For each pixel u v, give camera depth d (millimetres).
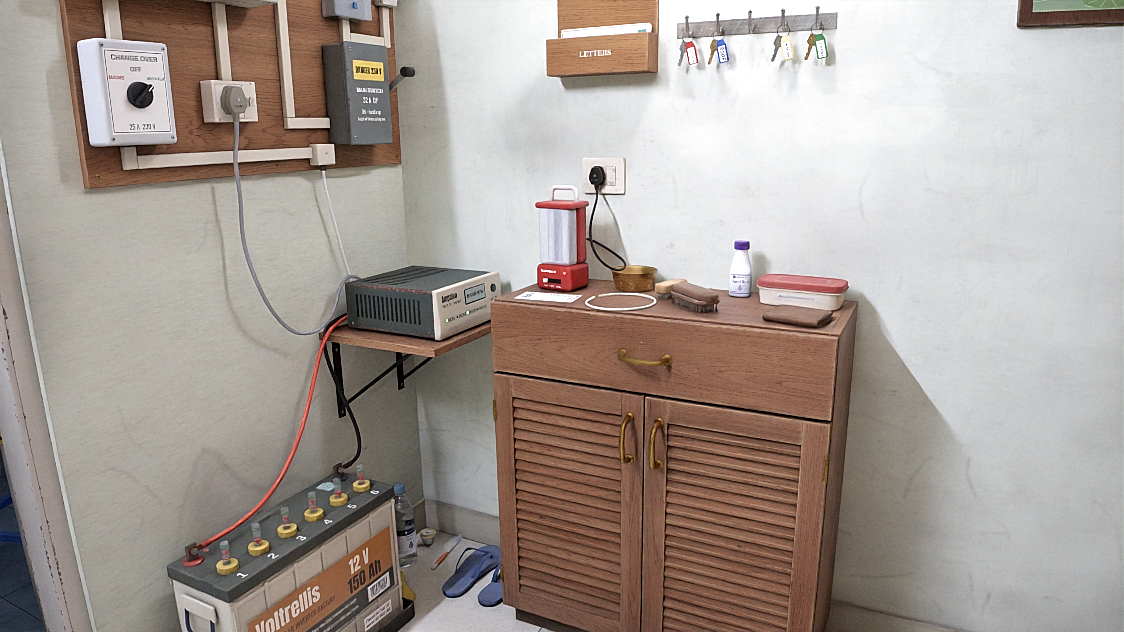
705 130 1696
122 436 1441
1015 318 1483
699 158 1717
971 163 1460
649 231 1814
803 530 1447
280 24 1649
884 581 1730
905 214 1539
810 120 1585
